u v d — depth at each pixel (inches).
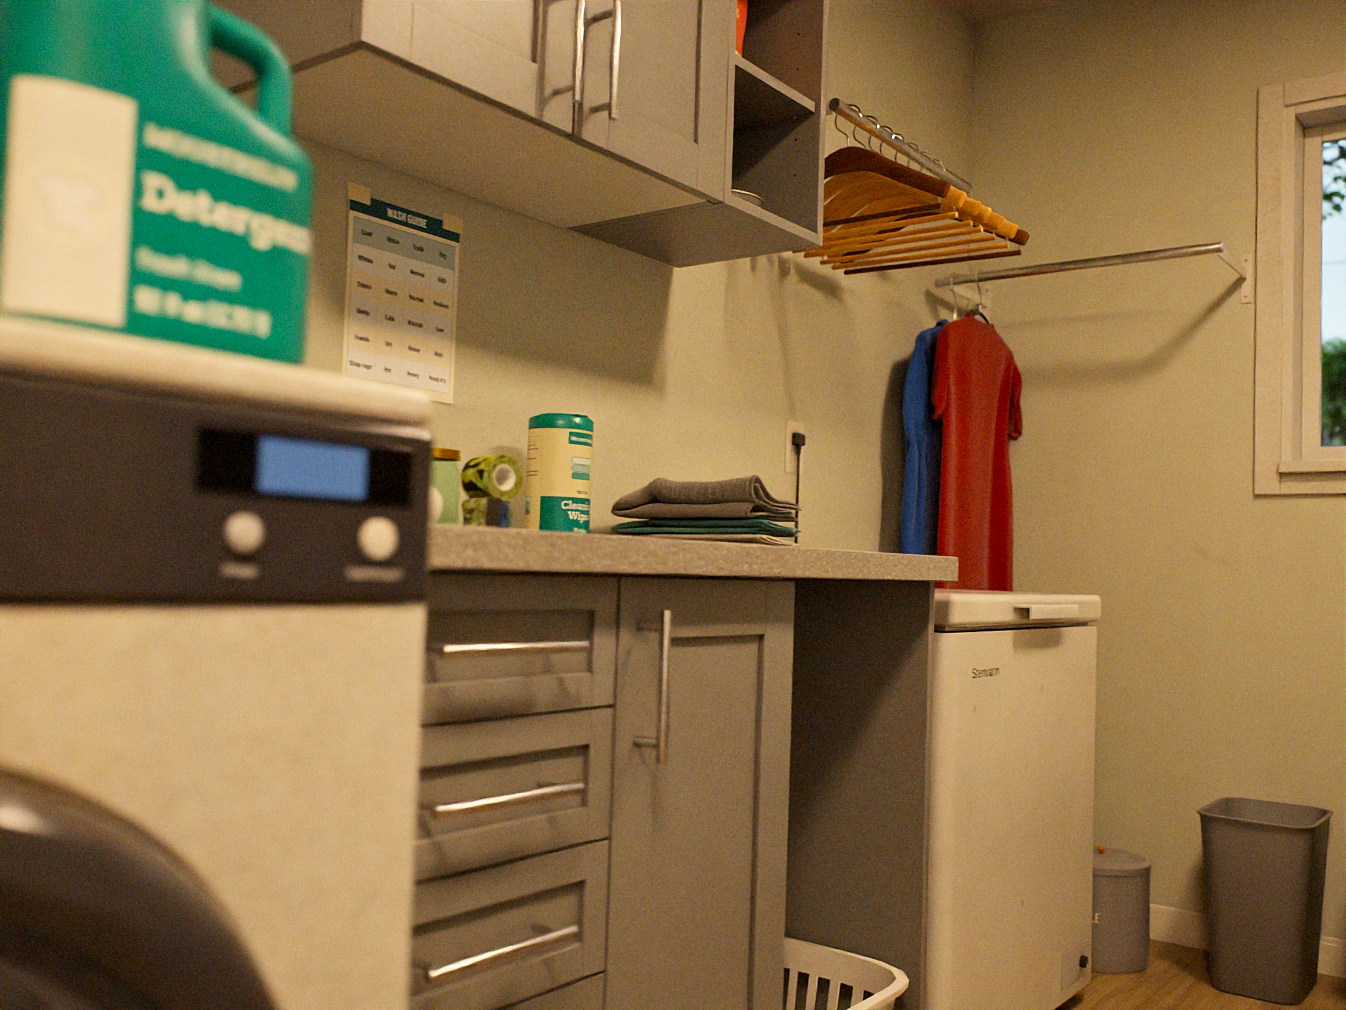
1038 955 91.55
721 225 80.52
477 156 68.40
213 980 23.46
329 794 27.93
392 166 70.64
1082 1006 99.91
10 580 22.22
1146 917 110.20
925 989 77.05
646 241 85.10
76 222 25.94
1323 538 112.89
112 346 23.86
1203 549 119.15
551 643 47.54
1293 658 113.81
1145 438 123.10
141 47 26.97
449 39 57.67
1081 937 98.96
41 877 20.89
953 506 116.79
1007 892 86.90
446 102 60.48
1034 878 90.96
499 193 75.13
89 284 26.10
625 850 53.67
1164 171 123.52
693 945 58.14
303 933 27.37
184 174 27.76
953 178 106.49
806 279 108.15
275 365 27.00
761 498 76.63
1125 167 125.91
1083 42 129.37
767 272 103.16
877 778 79.13
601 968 52.38
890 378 120.70
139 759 24.33
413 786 29.88
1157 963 111.88
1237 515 117.47
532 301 80.67
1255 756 115.27
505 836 47.87
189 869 25.25
